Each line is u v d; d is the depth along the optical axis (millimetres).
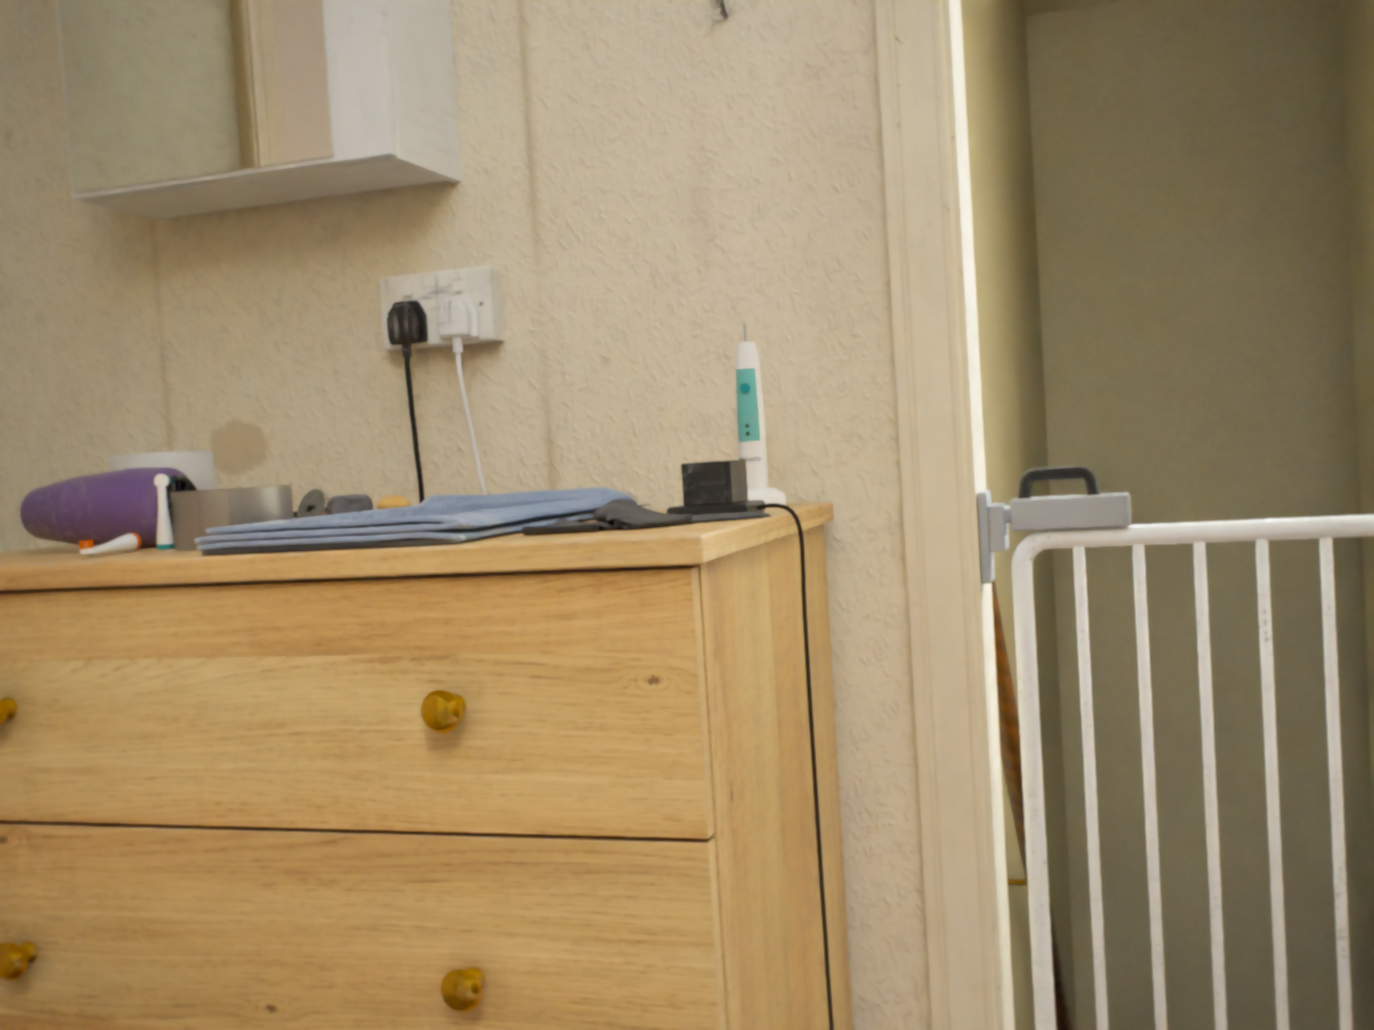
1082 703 1508
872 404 1530
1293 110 5250
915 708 1513
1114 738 5589
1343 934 1441
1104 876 5635
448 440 1689
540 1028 1112
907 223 1485
